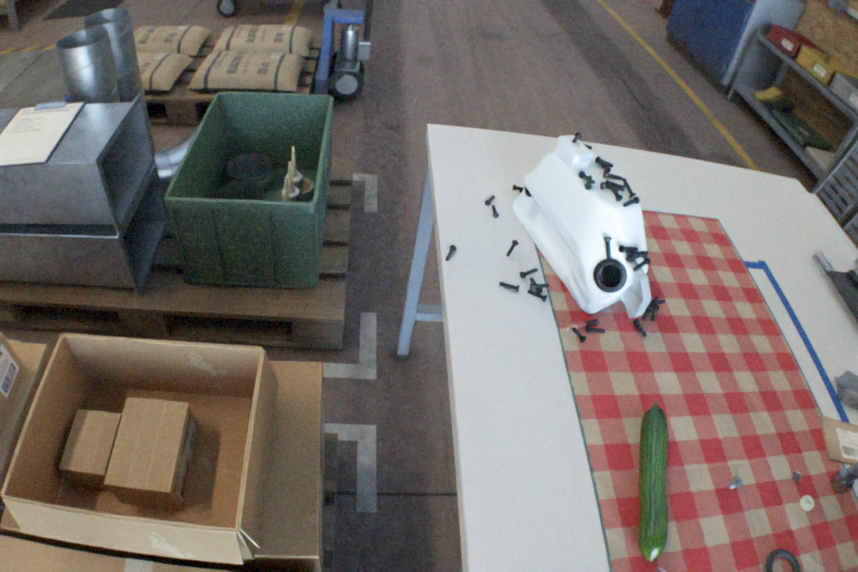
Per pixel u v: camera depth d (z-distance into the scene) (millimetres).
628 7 4819
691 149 2763
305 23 3375
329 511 1111
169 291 1483
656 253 858
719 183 1060
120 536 640
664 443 571
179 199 1280
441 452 1393
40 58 2717
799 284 856
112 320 1533
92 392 906
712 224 944
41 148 1153
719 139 2929
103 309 1427
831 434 625
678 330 741
